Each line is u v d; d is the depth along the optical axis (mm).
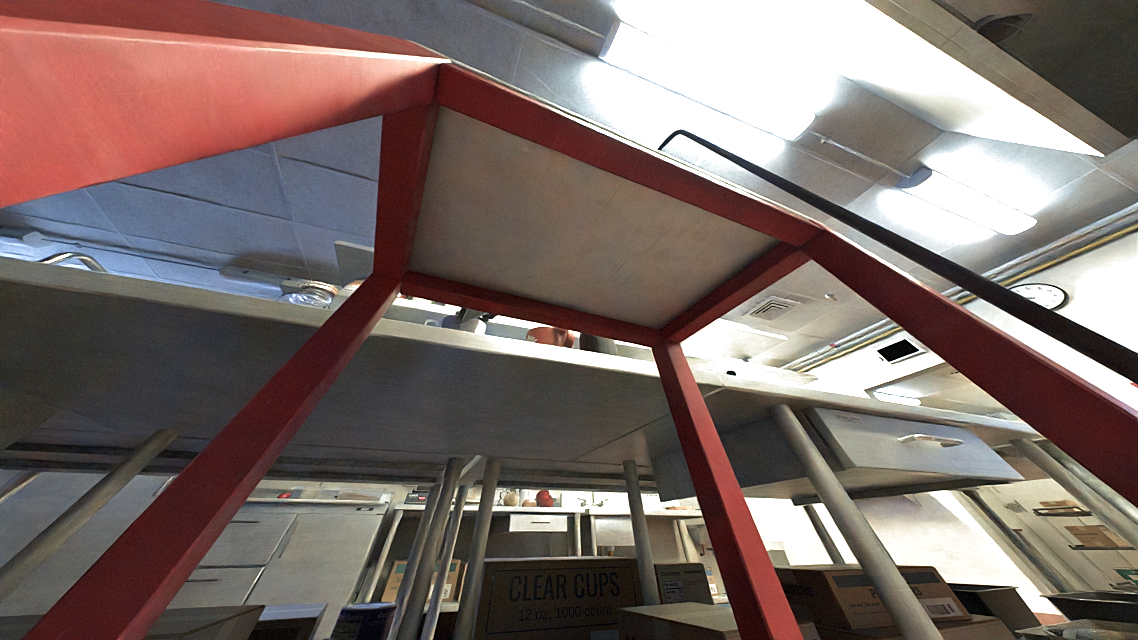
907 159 1982
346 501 2240
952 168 2034
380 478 1224
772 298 3075
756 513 3971
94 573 148
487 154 282
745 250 377
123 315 380
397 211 296
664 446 914
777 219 308
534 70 1592
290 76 98
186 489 179
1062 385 166
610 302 455
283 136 106
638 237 360
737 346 1743
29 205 2178
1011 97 1108
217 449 197
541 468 1160
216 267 2673
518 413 675
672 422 736
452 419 701
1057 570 4171
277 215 2265
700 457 345
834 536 3243
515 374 522
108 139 63
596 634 873
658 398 614
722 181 305
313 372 255
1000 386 184
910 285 240
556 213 333
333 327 293
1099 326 2277
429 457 1000
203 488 182
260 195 2136
